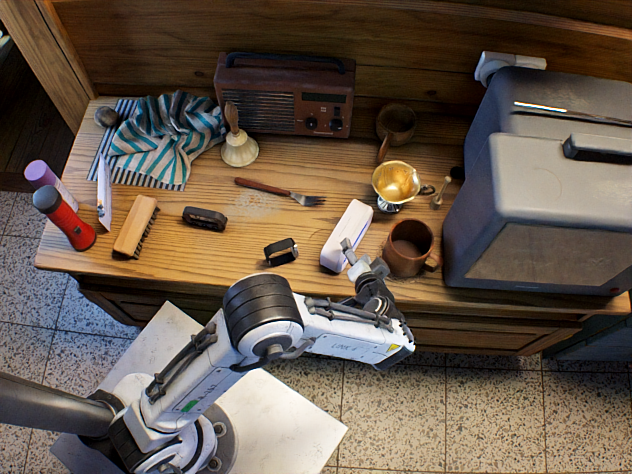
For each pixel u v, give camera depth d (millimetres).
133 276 938
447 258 902
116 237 972
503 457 1303
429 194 939
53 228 979
